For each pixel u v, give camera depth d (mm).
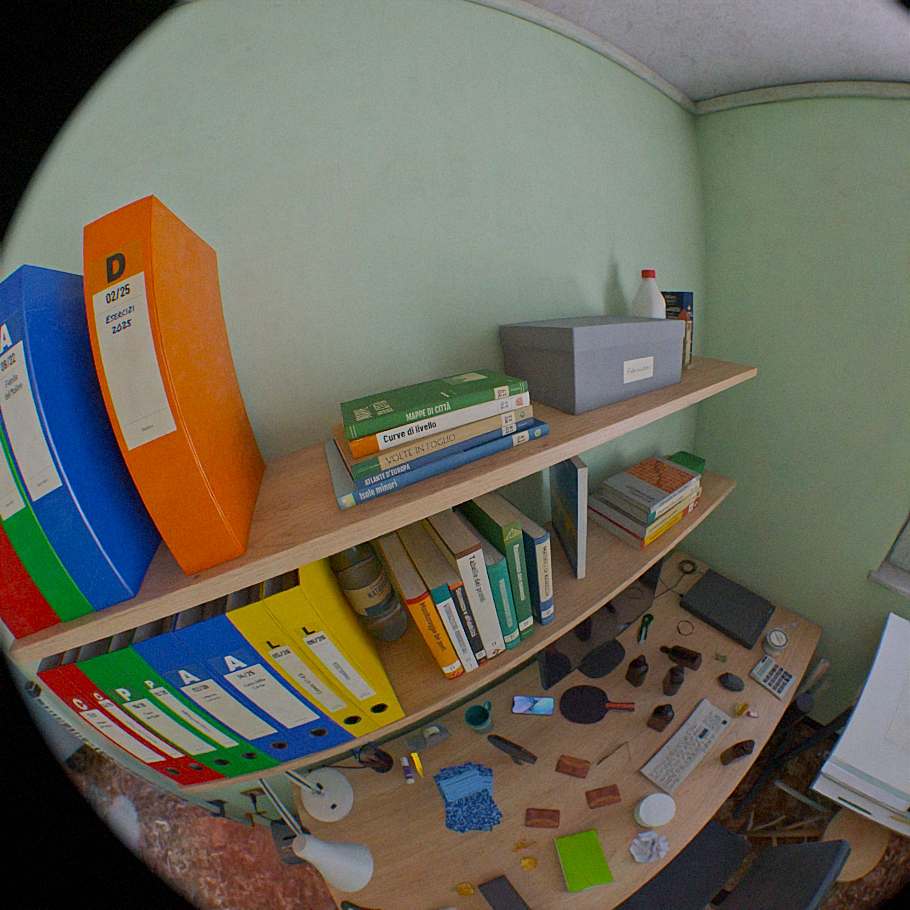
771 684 814
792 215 713
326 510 312
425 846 446
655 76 590
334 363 479
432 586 411
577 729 831
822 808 492
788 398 969
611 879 342
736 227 892
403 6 224
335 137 326
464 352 621
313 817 439
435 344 580
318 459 436
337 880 191
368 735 374
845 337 732
